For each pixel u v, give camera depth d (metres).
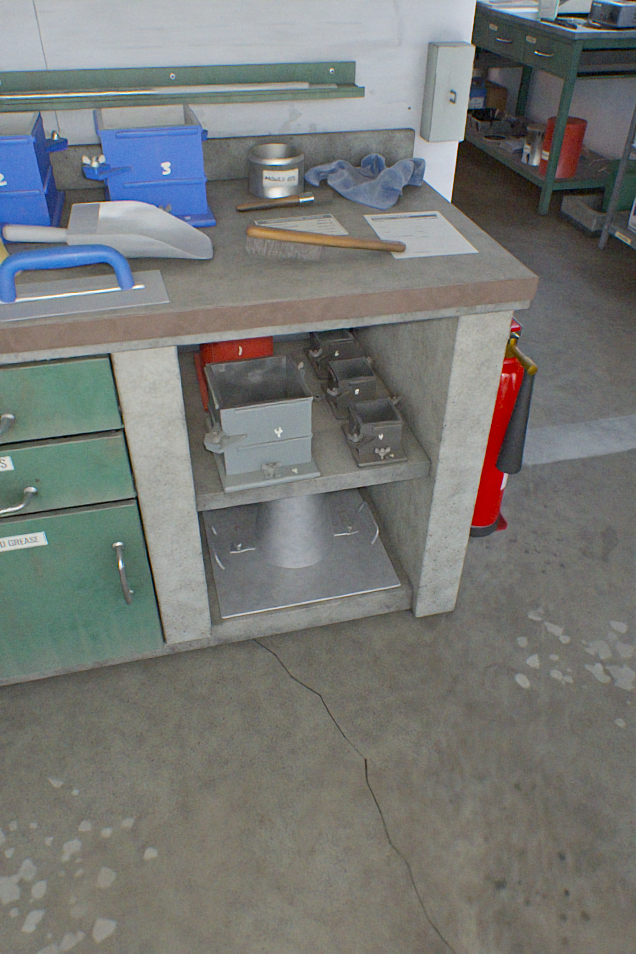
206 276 1.128
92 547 1.290
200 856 1.260
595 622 1.681
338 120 1.520
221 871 1.241
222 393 1.437
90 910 1.191
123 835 1.286
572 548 1.873
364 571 1.697
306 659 1.589
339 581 1.671
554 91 4.576
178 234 1.223
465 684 1.544
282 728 1.456
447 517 1.494
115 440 1.163
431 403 1.382
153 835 1.287
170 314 1.033
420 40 1.463
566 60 3.451
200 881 1.228
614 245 3.538
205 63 1.395
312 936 1.165
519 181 4.329
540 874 1.244
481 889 1.224
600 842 1.288
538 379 2.535
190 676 1.551
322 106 1.495
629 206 3.619
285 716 1.478
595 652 1.614
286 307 1.071
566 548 1.873
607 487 2.071
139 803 1.332
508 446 1.439
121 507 1.250
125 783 1.362
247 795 1.347
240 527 1.810
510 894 1.218
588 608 1.714
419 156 1.609
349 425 1.478
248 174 1.516
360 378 1.520
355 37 1.431
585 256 3.423
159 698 1.507
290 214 1.355
